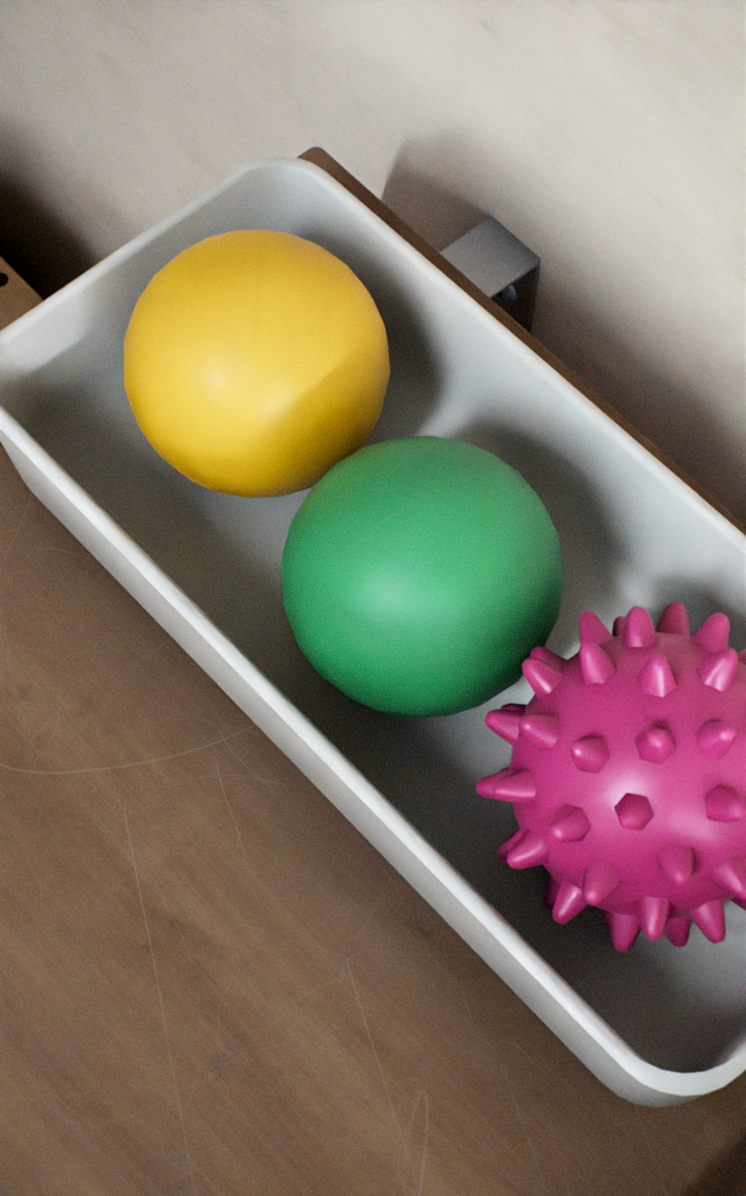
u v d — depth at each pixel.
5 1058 0.395
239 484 0.421
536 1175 0.384
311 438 0.412
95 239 0.849
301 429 0.409
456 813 0.415
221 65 0.629
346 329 0.410
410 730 0.424
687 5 0.418
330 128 0.594
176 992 0.401
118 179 0.776
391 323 0.463
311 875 0.414
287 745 0.408
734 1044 0.367
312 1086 0.392
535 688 0.375
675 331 0.507
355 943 0.406
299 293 0.406
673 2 0.421
